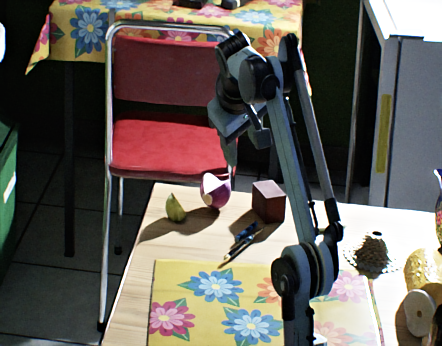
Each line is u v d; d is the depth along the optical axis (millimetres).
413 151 3457
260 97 1759
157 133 3774
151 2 3852
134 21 3406
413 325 2256
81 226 4284
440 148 3457
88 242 4188
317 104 4729
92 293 3902
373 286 2411
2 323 3716
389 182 3487
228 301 2325
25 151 4785
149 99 3515
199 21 3731
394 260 2500
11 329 3691
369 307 2334
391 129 3450
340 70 4673
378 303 2356
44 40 3780
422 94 3400
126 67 3482
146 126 3815
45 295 3873
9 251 3983
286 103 1768
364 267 2468
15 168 3958
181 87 3493
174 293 2337
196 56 3452
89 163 4726
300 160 1743
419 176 3483
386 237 2500
